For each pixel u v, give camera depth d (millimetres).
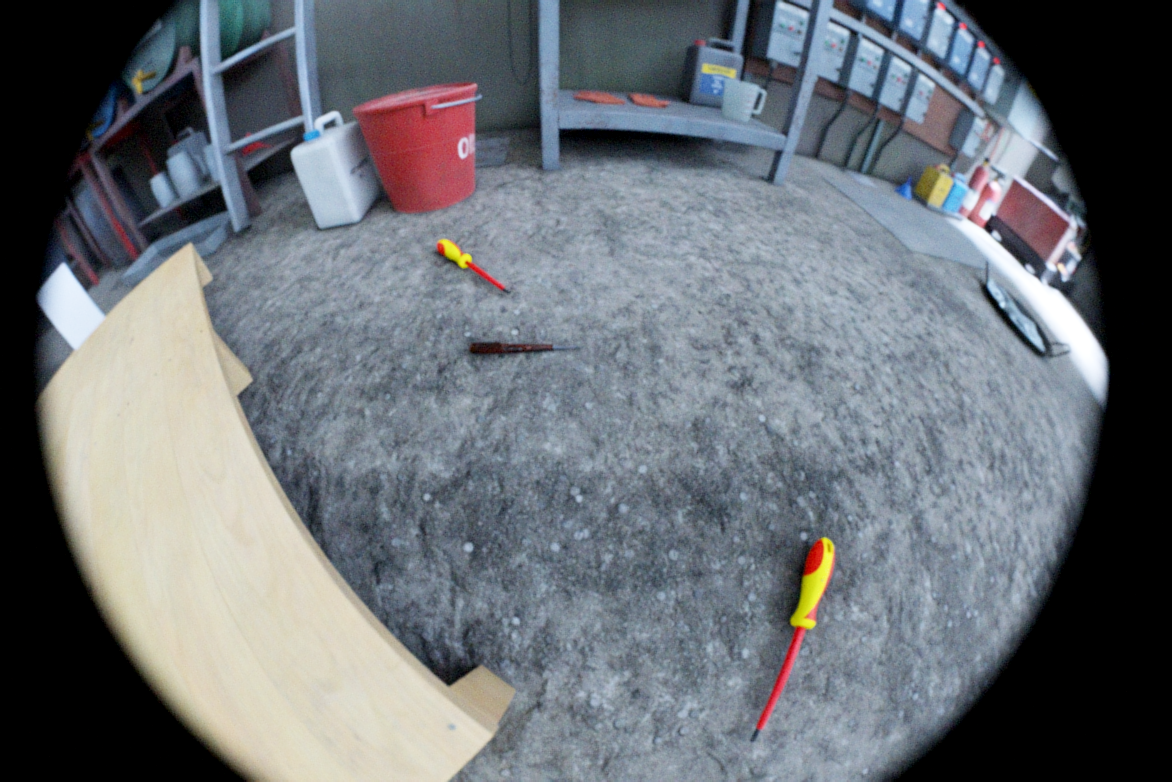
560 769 162
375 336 484
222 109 549
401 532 306
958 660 147
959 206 1221
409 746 108
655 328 500
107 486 161
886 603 230
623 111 810
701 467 361
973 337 526
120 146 598
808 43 592
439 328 495
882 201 1078
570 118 803
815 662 208
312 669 129
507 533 314
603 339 484
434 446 373
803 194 951
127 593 104
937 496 301
